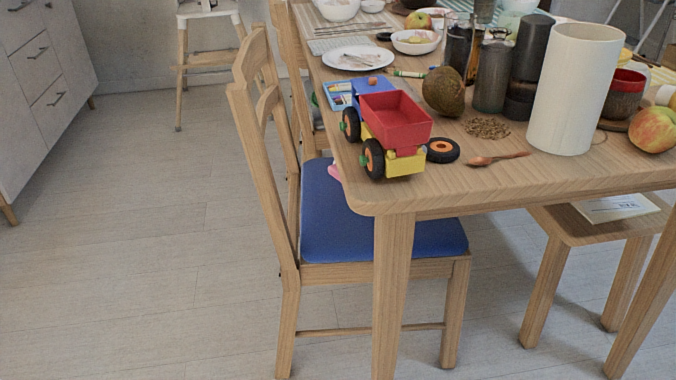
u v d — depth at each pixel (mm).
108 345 1296
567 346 1248
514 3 1294
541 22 697
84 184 1999
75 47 2364
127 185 1982
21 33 1847
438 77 765
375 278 835
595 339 1263
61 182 2018
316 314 1371
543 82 676
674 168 665
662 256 929
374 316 894
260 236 1676
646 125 671
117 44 2699
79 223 1769
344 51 1096
